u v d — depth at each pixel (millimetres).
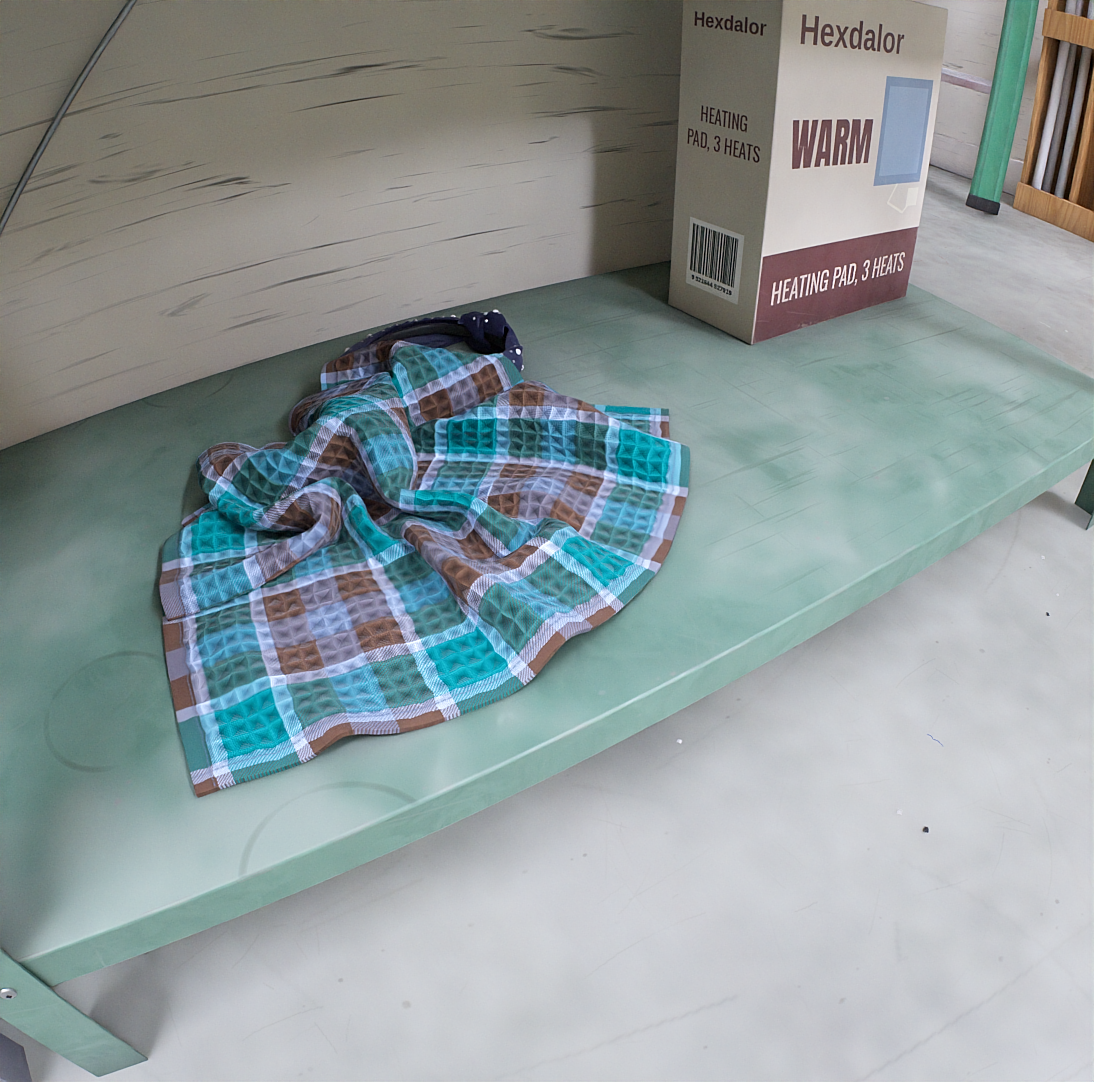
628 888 418
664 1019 357
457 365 525
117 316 554
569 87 640
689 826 448
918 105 595
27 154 445
